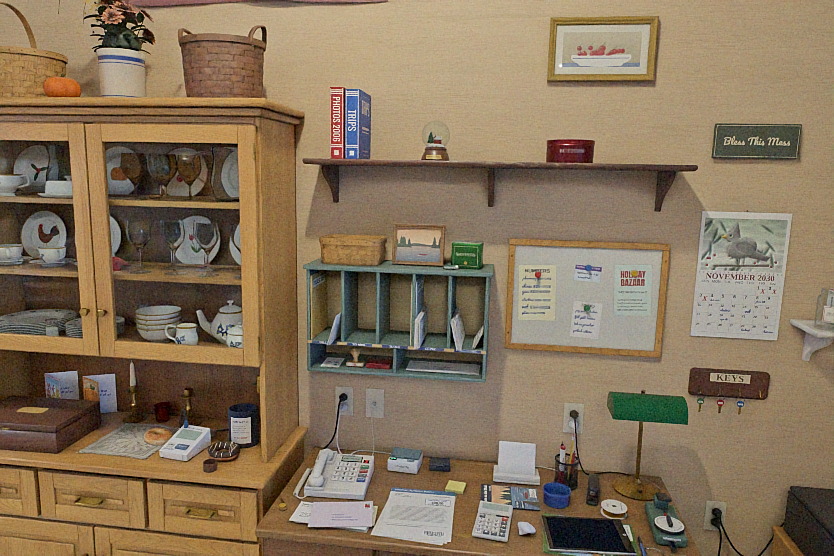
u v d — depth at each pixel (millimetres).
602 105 2003
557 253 2093
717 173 1985
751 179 1972
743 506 2147
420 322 1978
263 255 1918
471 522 1844
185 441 2077
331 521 1812
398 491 2009
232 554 1973
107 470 1974
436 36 2044
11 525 2083
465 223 2130
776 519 2137
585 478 2130
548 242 2083
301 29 2106
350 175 2163
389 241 2181
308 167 2180
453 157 2100
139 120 1898
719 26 1915
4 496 2079
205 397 2366
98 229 1956
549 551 1700
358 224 2187
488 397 2220
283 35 2118
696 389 2091
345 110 1948
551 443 2213
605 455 2190
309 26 2100
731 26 1910
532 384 2188
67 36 2234
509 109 2048
